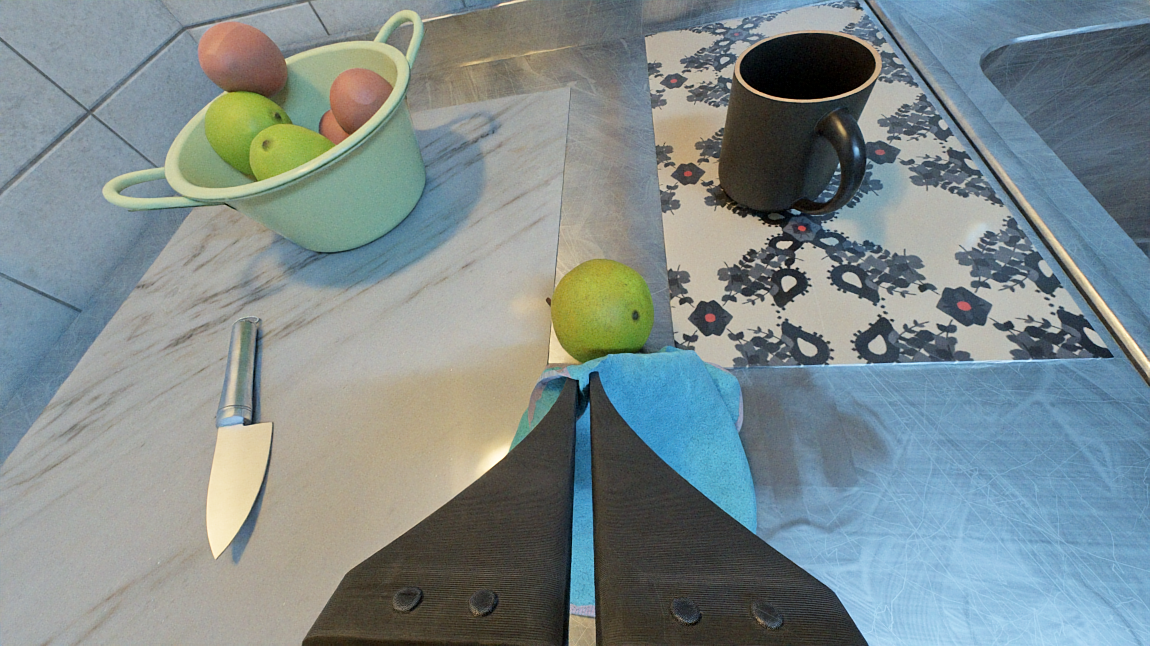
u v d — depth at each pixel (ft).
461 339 1.044
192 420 1.071
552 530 0.265
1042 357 0.763
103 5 1.556
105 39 1.557
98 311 1.403
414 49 1.203
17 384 1.297
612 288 0.776
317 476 0.921
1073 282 0.851
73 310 1.433
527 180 1.328
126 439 1.079
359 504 0.868
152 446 1.051
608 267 0.805
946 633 0.604
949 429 0.740
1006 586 0.618
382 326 1.117
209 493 0.888
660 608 0.211
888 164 1.073
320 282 1.258
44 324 1.362
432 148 1.531
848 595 0.647
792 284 0.941
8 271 1.289
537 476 0.322
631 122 1.394
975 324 0.817
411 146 1.225
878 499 0.706
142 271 1.478
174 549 0.894
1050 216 0.918
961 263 0.890
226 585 0.832
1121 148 1.513
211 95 1.942
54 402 1.203
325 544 0.838
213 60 1.080
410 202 1.292
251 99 1.143
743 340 0.892
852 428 0.770
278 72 1.206
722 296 0.959
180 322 1.284
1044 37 1.246
